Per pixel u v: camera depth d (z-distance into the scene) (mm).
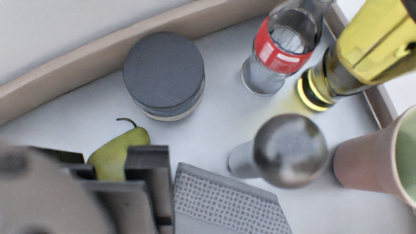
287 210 283
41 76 237
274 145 137
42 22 203
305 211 284
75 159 224
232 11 285
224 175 287
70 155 214
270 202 268
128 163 144
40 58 248
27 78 234
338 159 279
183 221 254
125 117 293
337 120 307
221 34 319
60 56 241
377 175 207
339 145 295
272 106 305
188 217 257
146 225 134
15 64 234
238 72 310
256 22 325
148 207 128
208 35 318
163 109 240
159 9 269
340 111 309
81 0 204
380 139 205
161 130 292
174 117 270
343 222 284
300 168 133
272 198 270
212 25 298
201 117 298
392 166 174
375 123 309
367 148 227
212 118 298
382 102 288
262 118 302
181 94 239
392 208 289
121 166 224
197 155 290
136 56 243
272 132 141
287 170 135
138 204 126
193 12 258
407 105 534
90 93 296
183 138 292
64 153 203
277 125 142
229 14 289
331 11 309
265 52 215
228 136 295
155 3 256
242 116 301
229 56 314
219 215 265
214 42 316
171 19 254
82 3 208
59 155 194
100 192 121
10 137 280
